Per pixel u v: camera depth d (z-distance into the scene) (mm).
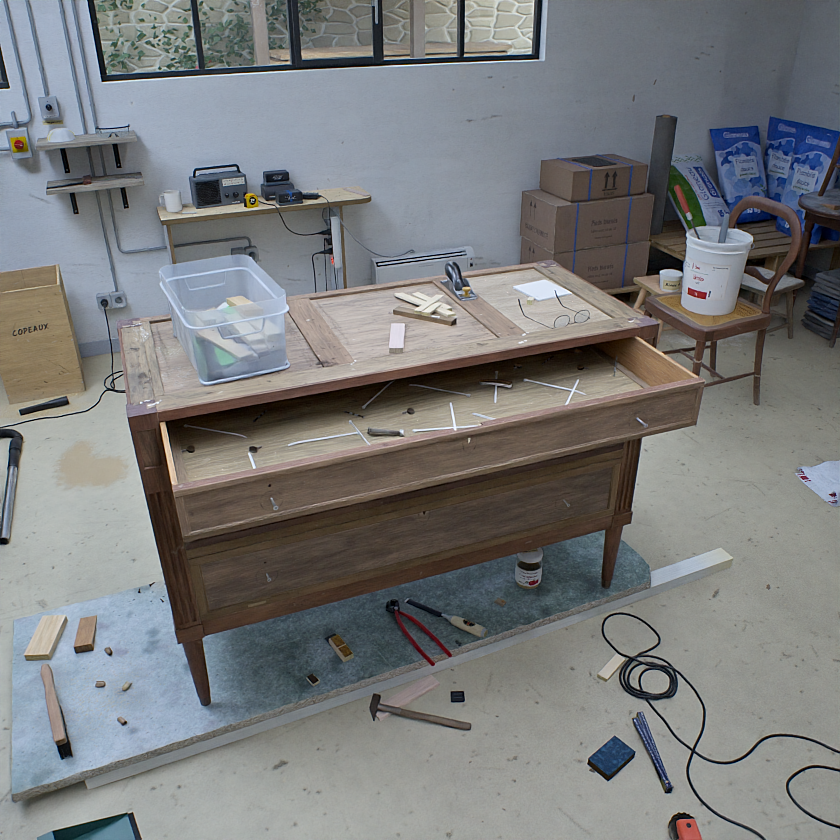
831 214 3825
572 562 2546
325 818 1840
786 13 4727
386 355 1848
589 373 2022
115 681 2120
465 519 2058
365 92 4044
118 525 2851
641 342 1954
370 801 1879
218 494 1444
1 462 3232
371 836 1800
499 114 4366
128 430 3456
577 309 2093
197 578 1828
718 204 4738
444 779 1931
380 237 4451
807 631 2353
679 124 4821
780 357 4065
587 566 2528
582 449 1727
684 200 3372
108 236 3909
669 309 3424
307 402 1893
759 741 2003
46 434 3431
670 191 4753
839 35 4567
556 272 2332
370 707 2091
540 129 4499
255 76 3813
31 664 2172
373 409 1862
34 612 2453
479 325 2002
